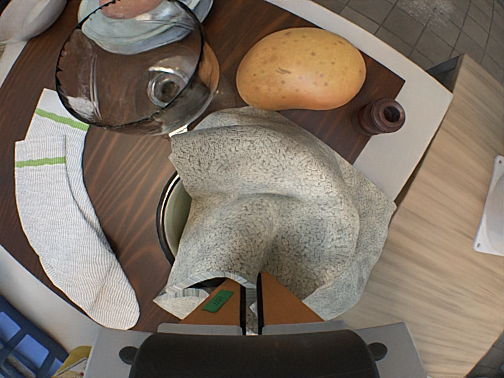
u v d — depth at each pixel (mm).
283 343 58
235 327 100
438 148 322
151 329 279
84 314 278
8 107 254
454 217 331
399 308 344
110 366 65
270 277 136
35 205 259
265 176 147
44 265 269
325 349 54
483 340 356
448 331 350
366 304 343
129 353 69
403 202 329
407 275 339
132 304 273
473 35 1035
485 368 1252
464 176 326
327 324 100
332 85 201
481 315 349
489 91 313
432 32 1043
